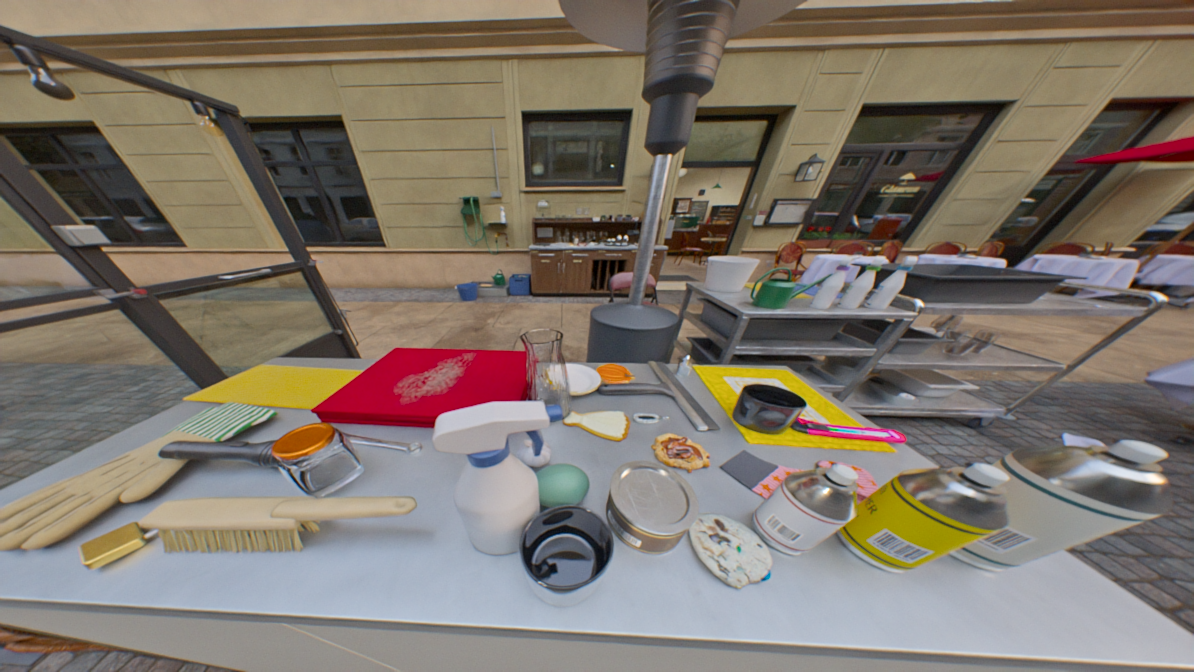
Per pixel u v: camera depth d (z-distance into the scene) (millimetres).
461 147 3483
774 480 378
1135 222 3641
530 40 2878
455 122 3341
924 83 2979
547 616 252
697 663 307
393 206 3916
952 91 3006
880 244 4022
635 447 438
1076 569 284
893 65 2912
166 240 5930
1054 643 235
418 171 3654
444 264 4352
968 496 224
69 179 4751
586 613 254
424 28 2823
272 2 2860
